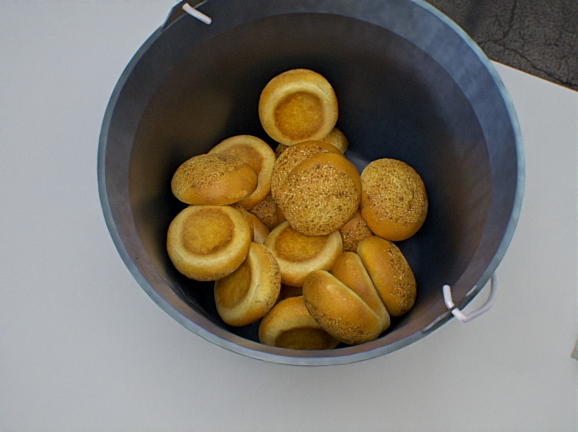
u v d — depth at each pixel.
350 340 0.807
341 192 0.873
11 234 0.986
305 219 0.873
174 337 0.951
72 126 1.027
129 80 0.785
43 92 1.041
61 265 0.975
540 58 1.865
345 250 0.928
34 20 1.071
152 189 0.855
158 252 0.830
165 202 0.892
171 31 0.802
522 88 1.045
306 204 0.866
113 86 1.043
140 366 0.941
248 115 0.951
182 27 0.808
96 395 0.931
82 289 0.967
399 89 0.890
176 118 0.869
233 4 0.821
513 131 0.767
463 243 0.828
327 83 0.898
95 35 1.065
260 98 0.904
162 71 0.815
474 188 0.829
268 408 0.927
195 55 0.837
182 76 0.842
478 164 0.821
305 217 0.872
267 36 0.864
